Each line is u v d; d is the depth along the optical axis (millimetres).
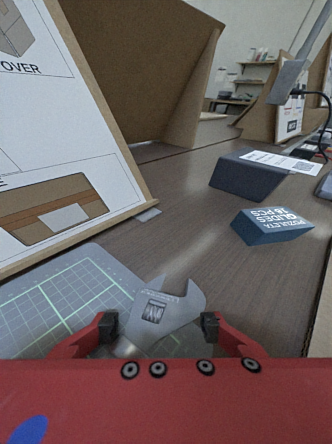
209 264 173
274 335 124
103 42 232
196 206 259
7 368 66
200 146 548
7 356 106
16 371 65
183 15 257
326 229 230
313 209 270
